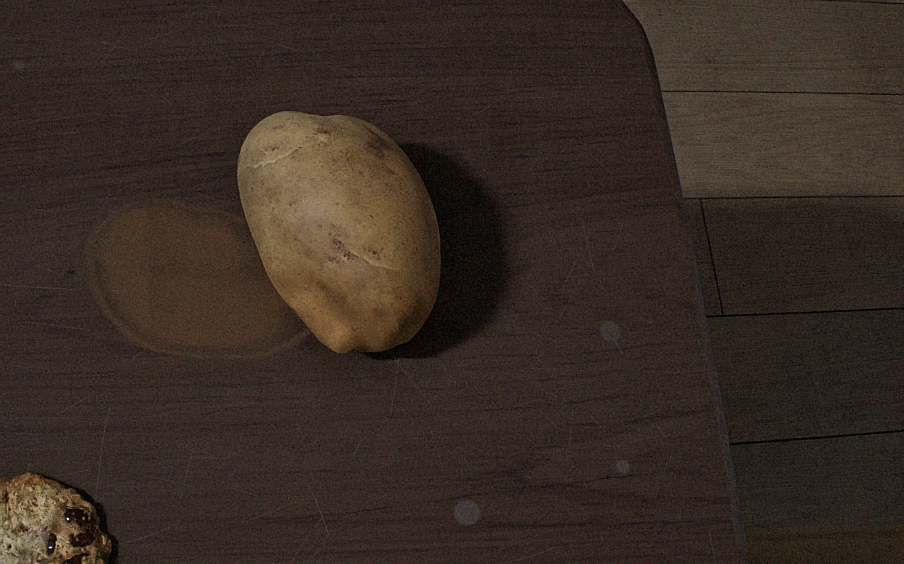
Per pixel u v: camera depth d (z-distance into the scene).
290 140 0.547
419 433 0.571
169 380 0.567
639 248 0.624
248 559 0.537
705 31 1.641
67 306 0.576
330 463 0.560
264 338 0.580
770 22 1.662
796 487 1.385
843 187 1.563
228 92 0.634
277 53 0.648
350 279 0.532
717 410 0.593
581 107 0.655
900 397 1.448
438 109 0.644
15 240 0.587
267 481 0.553
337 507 0.552
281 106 0.634
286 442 0.562
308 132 0.549
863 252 1.526
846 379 1.449
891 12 1.700
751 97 1.604
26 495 0.526
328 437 0.565
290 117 0.561
